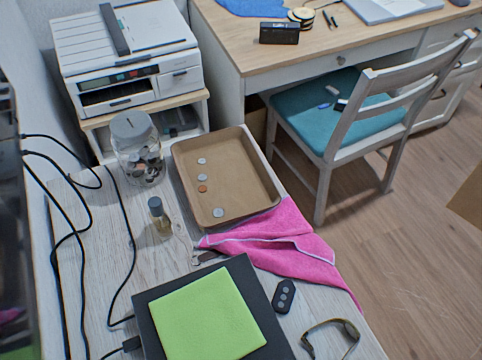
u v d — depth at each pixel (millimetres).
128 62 1271
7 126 367
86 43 1325
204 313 622
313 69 1416
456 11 1447
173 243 756
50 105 1350
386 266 1646
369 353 633
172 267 726
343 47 1347
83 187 841
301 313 672
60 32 1365
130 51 1274
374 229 1754
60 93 1711
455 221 1776
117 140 735
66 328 713
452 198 1768
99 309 680
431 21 1421
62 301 742
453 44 1183
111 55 1284
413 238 1725
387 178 1797
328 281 694
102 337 652
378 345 640
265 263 713
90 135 1428
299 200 1853
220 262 681
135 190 835
